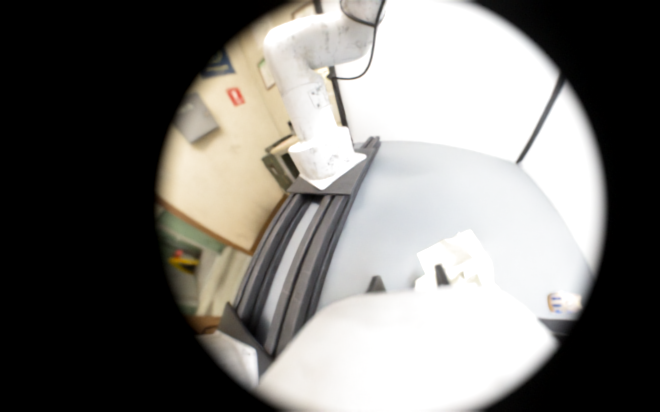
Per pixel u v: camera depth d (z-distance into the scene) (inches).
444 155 12.68
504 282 3.78
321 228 5.84
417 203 8.27
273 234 5.81
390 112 12.99
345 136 7.09
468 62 4.98
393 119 13.79
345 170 8.47
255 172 33.72
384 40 5.11
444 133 13.57
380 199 8.86
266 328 3.01
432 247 5.77
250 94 18.22
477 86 6.77
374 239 6.89
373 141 12.96
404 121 13.72
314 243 5.29
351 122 14.96
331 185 7.72
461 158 12.18
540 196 6.85
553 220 4.66
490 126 9.96
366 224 7.61
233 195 24.78
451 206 7.77
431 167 11.04
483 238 5.83
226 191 21.65
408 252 6.17
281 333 2.44
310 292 4.11
